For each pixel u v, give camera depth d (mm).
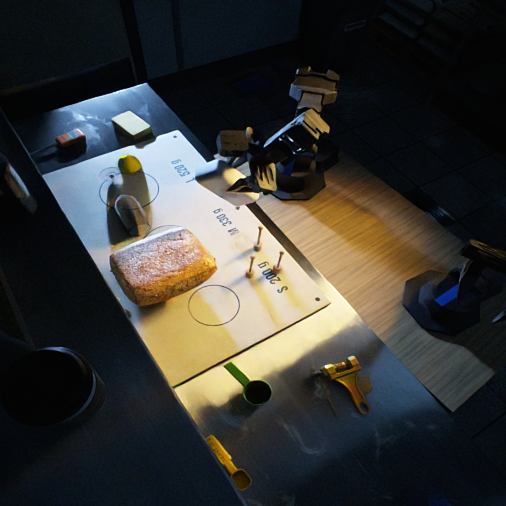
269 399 795
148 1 2104
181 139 1195
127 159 1086
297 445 795
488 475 786
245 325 906
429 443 811
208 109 2586
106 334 430
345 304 962
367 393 856
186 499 356
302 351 895
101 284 460
